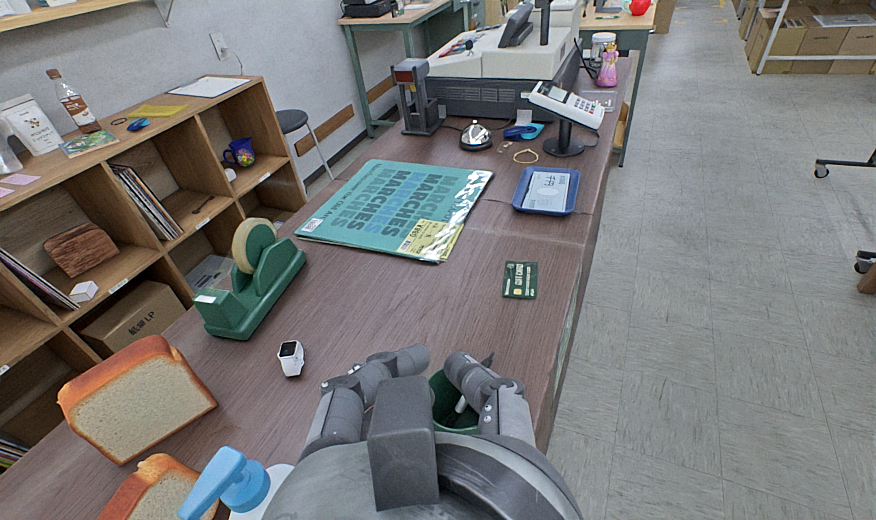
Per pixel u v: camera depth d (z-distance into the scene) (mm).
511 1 5817
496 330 619
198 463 511
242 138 2101
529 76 1079
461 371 222
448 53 1236
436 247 765
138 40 1766
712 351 1588
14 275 1250
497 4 5120
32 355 1624
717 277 1868
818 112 2927
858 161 2428
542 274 697
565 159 976
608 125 1087
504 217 828
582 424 1429
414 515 92
